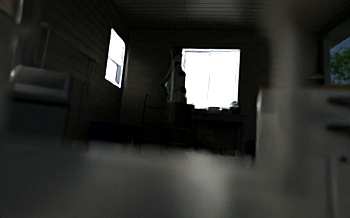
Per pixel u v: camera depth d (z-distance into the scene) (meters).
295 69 0.277
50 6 1.922
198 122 3.536
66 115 1.281
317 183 0.941
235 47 3.636
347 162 0.917
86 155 0.326
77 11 2.336
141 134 3.381
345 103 0.953
